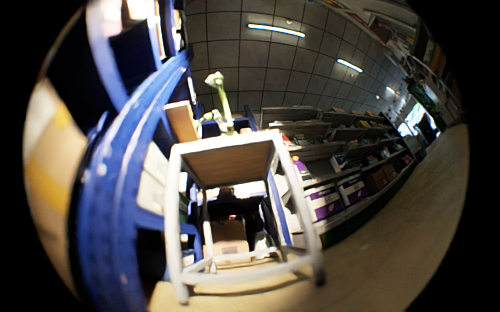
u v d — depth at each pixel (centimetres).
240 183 94.0
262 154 72.3
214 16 131.1
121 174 24.1
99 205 13.8
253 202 150.5
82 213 8.9
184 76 111.2
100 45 8.2
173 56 63.3
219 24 146.9
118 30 11.6
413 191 39.8
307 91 302.5
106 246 11.2
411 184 57.1
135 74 43.7
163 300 18.2
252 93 290.8
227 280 26.2
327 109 365.9
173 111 57.8
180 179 177.4
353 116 181.9
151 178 42.3
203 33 155.7
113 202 19.5
